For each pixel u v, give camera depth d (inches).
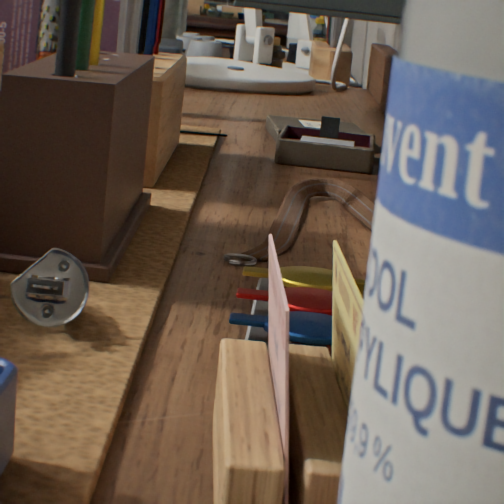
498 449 5.58
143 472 12.36
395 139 6.17
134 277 19.09
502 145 5.44
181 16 97.08
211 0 180.05
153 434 13.38
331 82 52.99
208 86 48.74
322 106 47.15
